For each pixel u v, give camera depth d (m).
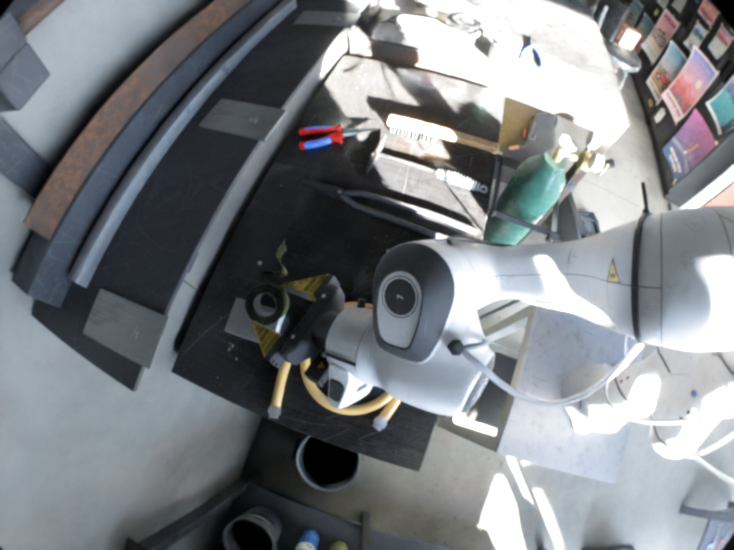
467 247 0.333
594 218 1.670
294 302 0.620
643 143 1.986
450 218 0.665
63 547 0.300
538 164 0.899
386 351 0.316
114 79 0.282
